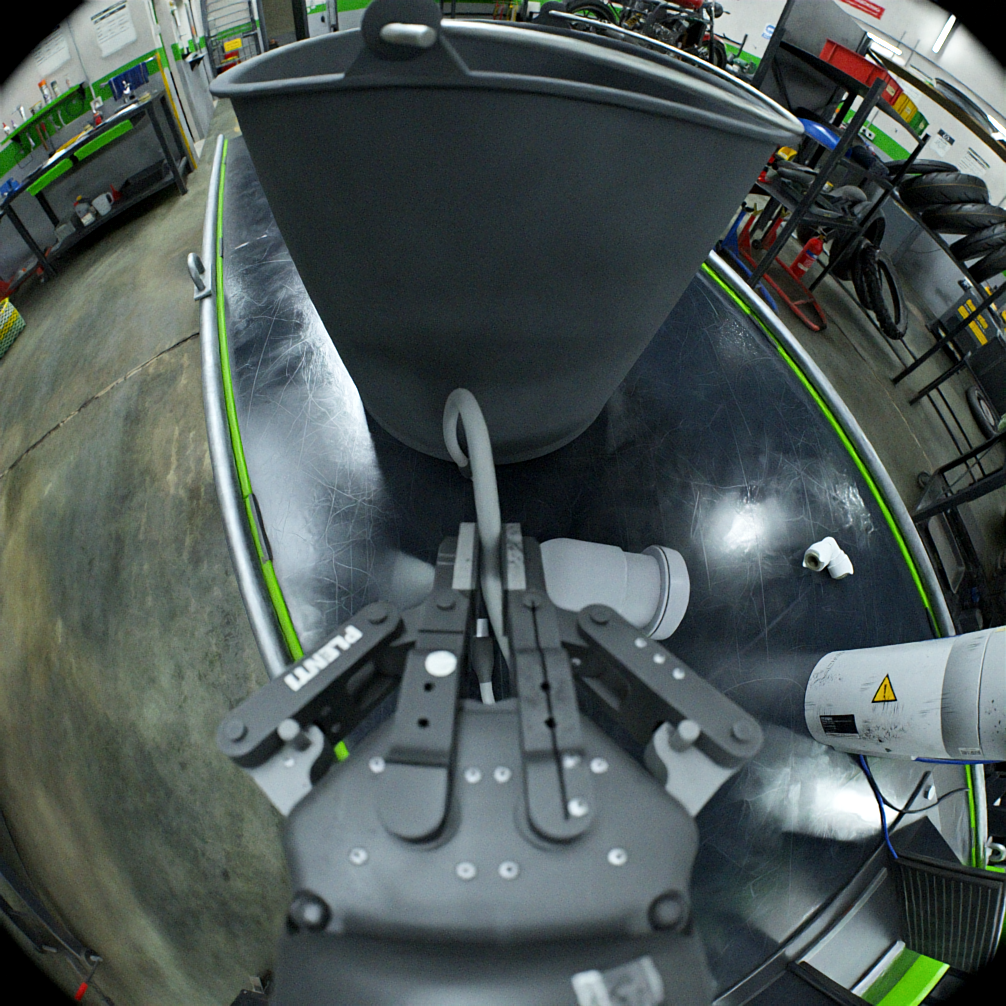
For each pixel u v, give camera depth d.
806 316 1.779
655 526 0.315
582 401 0.250
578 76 0.194
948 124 1.047
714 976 0.169
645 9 1.361
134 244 1.549
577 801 0.056
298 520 0.286
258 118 0.078
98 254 1.524
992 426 1.894
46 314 1.314
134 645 0.886
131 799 0.697
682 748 0.075
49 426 1.079
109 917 0.441
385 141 0.081
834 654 0.278
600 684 0.107
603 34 1.495
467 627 0.110
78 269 1.470
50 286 1.412
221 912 0.616
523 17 2.128
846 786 0.244
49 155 0.807
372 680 0.105
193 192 1.773
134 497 1.046
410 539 0.291
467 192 0.098
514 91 0.066
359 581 0.276
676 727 0.081
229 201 0.442
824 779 0.247
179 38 1.127
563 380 0.211
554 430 0.280
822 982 0.111
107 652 0.855
